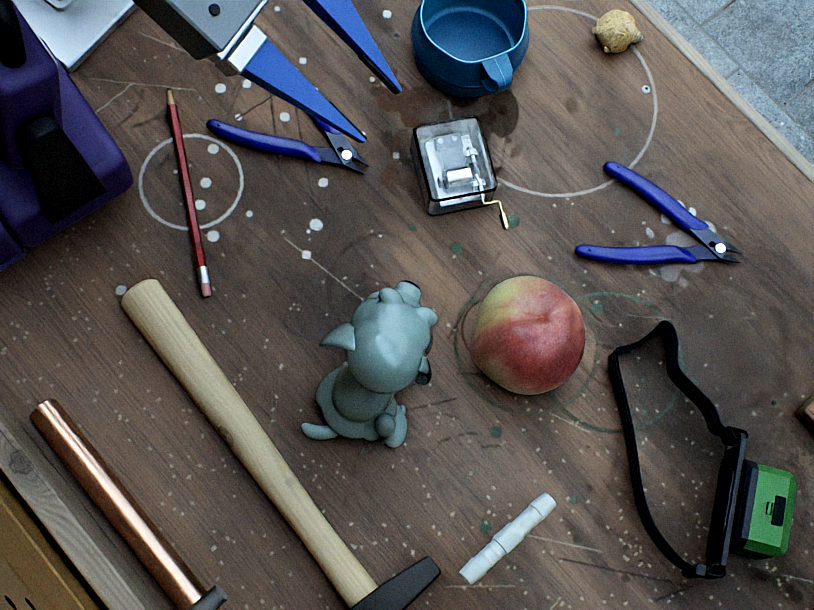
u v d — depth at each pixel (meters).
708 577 0.764
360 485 0.792
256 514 0.783
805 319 0.844
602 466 0.804
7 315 0.815
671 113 0.888
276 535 0.779
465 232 0.850
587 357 0.827
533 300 0.761
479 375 0.819
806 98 1.914
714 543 0.775
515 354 0.751
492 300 0.776
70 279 0.825
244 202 0.849
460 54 0.891
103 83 0.871
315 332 0.822
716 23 1.947
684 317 0.840
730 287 0.848
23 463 0.696
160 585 0.752
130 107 0.866
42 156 0.689
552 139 0.876
